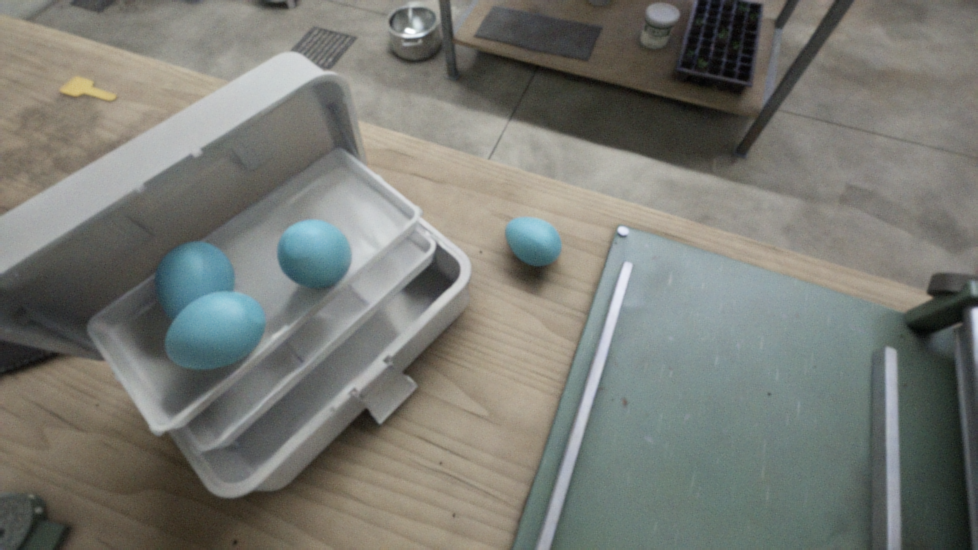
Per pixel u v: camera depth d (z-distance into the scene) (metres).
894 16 2.202
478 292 0.568
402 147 0.690
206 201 0.447
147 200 0.393
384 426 0.491
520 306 0.557
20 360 0.523
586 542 0.425
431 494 0.458
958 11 2.212
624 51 1.804
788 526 0.429
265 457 0.476
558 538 0.427
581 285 0.570
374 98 1.987
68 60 0.806
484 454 0.476
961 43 2.095
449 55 1.931
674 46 1.813
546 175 1.757
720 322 0.530
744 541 0.424
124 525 0.450
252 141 0.432
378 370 0.437
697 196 1.695
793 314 0.533
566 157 1.800
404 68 2.081
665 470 0.454
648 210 0.624
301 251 0.349
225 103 0.362
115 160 0.333
